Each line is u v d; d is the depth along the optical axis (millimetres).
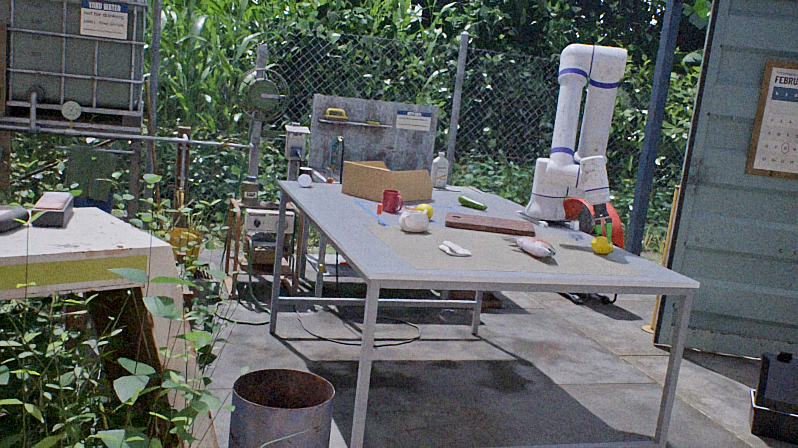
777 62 4704
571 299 5927
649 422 3883
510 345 4791
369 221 3506
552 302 5870
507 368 4398
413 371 4199
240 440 2710
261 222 5083
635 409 4026
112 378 2603
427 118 5826
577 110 3551
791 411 3749
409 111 5775
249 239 5012
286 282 5524
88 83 4796
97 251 2101
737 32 4717
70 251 2061
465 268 2829
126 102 4883
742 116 4793
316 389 2965
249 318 4760
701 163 4873
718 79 4808
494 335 4947
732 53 4772
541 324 5294
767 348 5000
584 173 3336
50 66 4717
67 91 4772
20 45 4648
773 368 3798
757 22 4692
